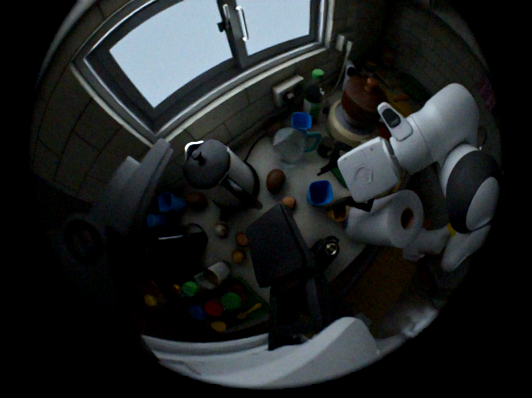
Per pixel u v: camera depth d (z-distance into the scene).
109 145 0.208
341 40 0.422
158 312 0.252
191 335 0.521
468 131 0.054
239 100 0.410
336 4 0.296
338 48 0.462
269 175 0.444
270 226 0.071
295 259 0.050
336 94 0.634
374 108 0.333
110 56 0.148
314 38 0.456
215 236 0.419
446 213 0.354
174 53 0.273
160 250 0.228
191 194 0.439
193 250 0.342
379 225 0.210
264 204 0.455
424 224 0.399
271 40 0.381
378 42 0.689
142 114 0.303
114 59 0.163
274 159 0.522
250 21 0.295
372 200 0.227
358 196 0.232
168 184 0.446
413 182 0.616
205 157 0.299
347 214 0.394
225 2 0.212
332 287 0.817
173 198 0.403
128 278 0.326
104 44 0.116
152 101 0.321
